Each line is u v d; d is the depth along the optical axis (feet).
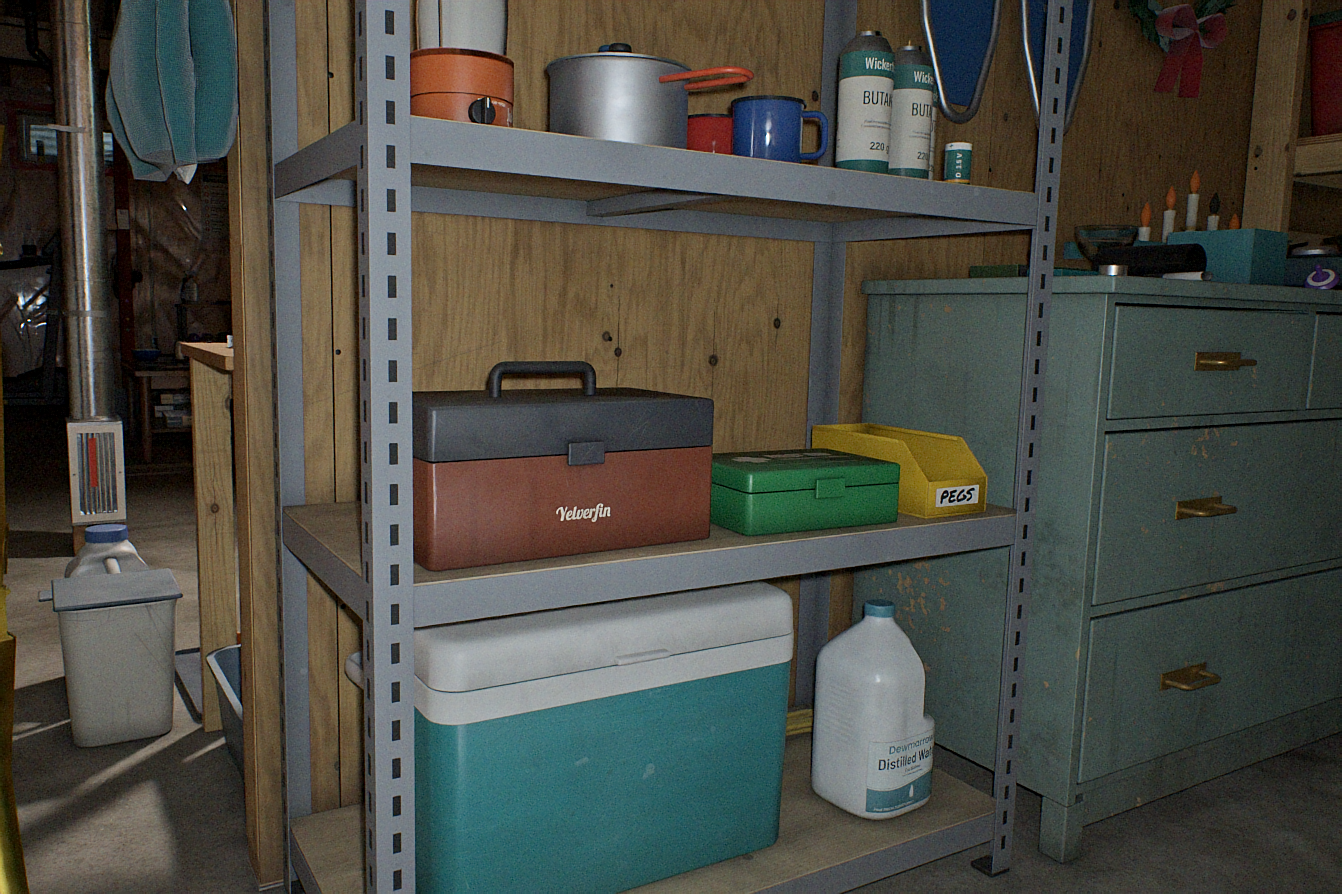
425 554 3.362
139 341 28.531
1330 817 5.543
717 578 3.806
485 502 3.415
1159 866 4.995
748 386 5.628
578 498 3.609
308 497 4.471
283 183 3.990
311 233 4.344
